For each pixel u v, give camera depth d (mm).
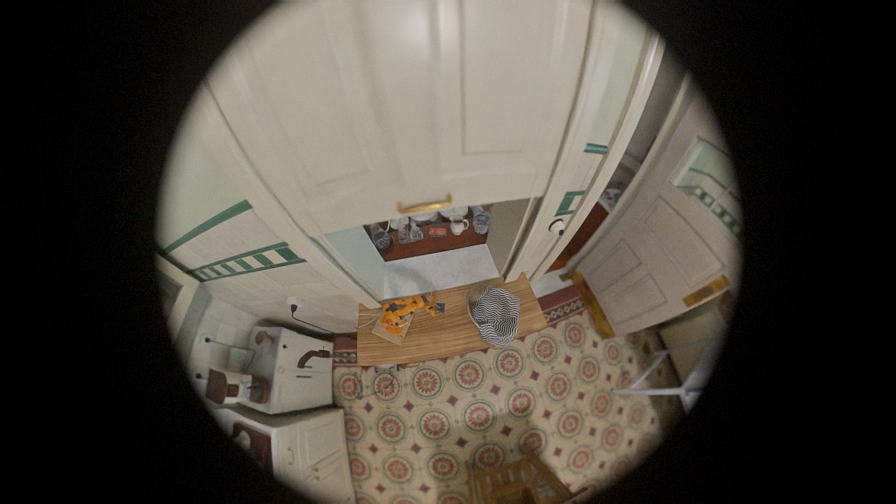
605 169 411
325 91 173
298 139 213
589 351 1219
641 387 809
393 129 254
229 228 293
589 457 554
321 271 491
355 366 1279
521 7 115
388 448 802
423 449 816
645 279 832
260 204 256
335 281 555
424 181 352
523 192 430
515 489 410
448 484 597
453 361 1336
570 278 1770
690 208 457
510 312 721
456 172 355
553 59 184
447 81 213
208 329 424
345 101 196
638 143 1356
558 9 110
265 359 644
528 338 1415
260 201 251
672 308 586
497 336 651
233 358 525
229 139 139
